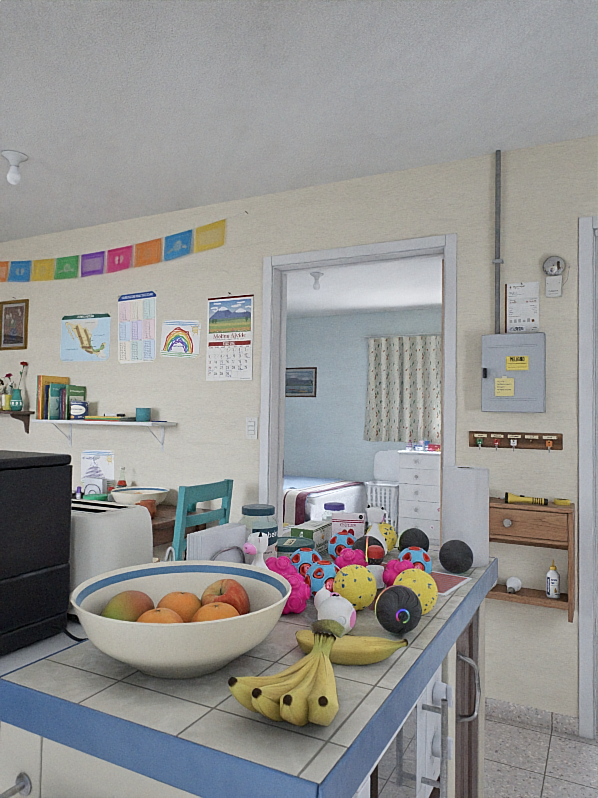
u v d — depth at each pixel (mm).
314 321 7010
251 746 626
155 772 647
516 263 2551
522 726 2433
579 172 2451
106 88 2139
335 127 2401
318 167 2791
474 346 2618
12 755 758
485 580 1330
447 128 2394
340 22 1759
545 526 2286
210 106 2253
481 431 2578
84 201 3294
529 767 2148
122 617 820
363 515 1485
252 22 1766
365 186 2886
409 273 4826
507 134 2436
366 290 5506
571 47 1860
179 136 2501
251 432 3119
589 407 2389
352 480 6710
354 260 2938
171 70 2020
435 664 932
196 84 2104
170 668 738
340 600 930
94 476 3630
